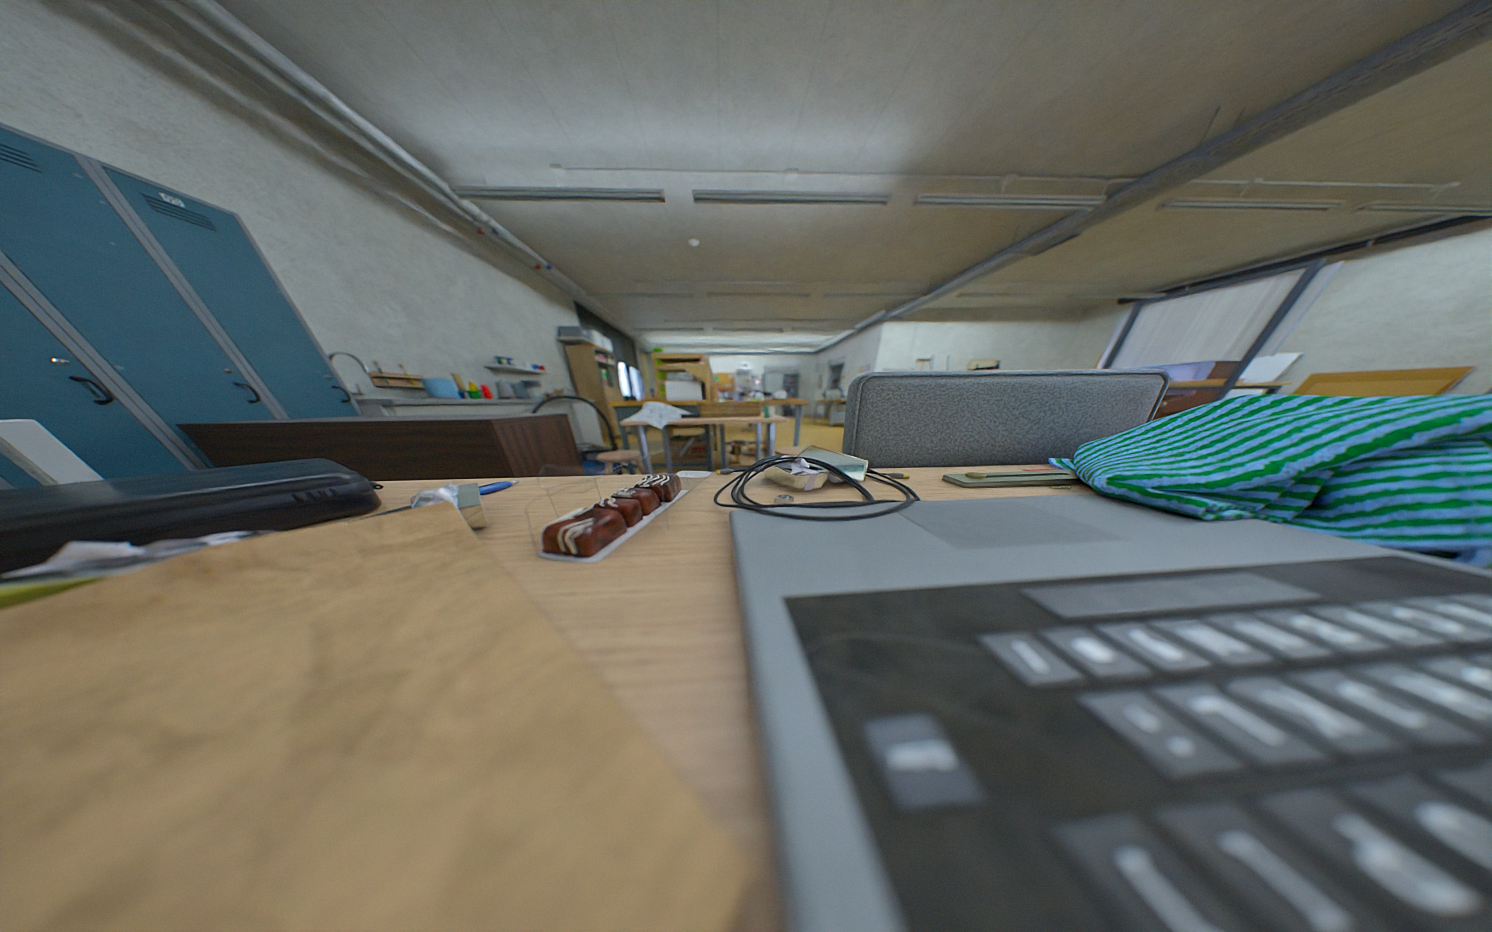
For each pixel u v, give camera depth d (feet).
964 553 0.463
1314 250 11.361
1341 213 9.080
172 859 0.185
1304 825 0.165
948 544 0.492
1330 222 9.555
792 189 7.682
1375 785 0.181
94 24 3.694
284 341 4.110
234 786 0.220
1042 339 19.304
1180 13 4.243
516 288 11.206
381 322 6.674
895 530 0.547
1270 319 5.297
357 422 3.119
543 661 0.321
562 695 0.284
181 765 0.234
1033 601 0.352
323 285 5.722
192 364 3.386
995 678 0.257
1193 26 4.395
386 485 1.054
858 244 10.478
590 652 0.337
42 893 0.173
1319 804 0.173
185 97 4.312
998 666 0.268
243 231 3.803
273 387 3.989
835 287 14.496
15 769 0.233
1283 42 4.614
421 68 4.791
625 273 12.556
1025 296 14.258
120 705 0.282
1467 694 0.234
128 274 3.043
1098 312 17.915
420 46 4.497
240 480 0.660
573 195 6.842
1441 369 9.435
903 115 5.713
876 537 0.521
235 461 3.319
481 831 0.195
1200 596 0.352
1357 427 0.595
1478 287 8.939
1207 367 9.631
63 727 0.263
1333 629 0.299
